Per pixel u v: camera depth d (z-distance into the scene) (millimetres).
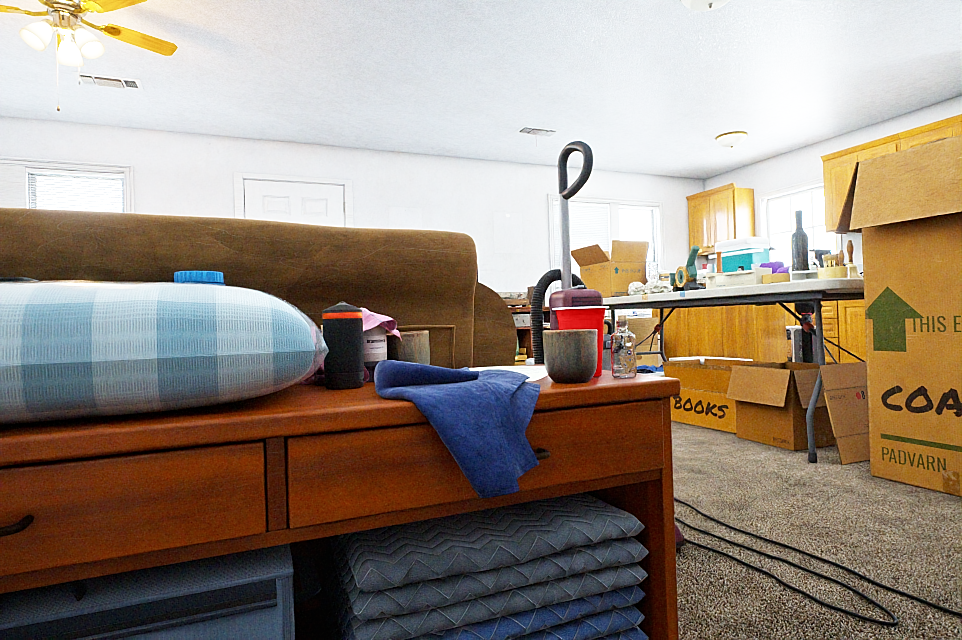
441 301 1260
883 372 2042
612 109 4949
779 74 4333
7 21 3261
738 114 5175
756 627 1117
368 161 5834
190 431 611
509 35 3608
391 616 745
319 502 668
